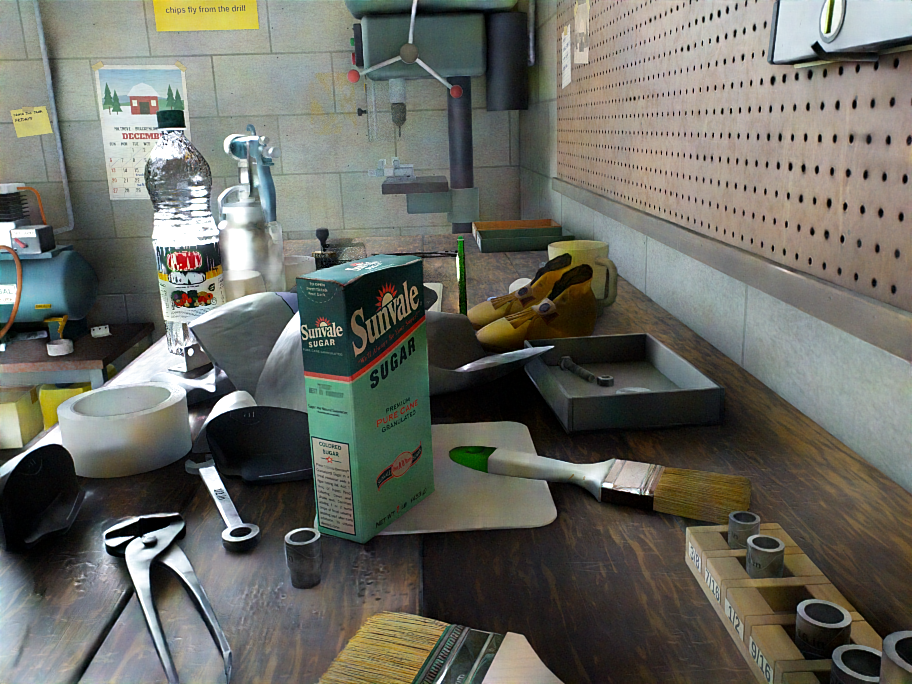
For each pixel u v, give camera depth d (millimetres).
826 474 623
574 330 951
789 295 724
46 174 2892
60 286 2634
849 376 679
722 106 894
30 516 545
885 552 512
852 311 619
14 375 2565
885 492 592
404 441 556
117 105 2843
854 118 625
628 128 1302
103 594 496
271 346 811
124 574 517
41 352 2658
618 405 712
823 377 724
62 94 2829
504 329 962
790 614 411
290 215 2957
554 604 467
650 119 1175
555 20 2048
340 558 527
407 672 394
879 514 560
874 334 590
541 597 474
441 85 2865
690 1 985
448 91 2403
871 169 604
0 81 2812
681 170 1043
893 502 576
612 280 1079
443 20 2291
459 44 2308
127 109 2847
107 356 2588
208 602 462
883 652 310
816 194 688
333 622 459
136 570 496
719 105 902
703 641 430
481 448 651
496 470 630
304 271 1356
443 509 579
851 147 630
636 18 1230
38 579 516
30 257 2636
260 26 2797
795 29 657
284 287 1296
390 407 538
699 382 765
